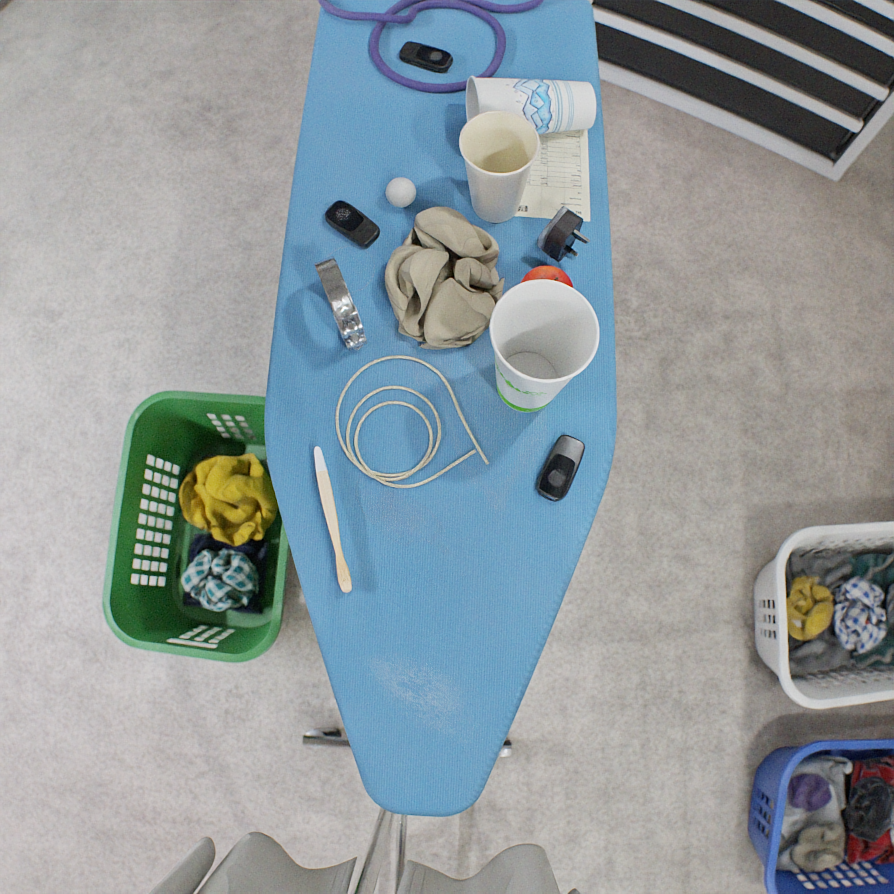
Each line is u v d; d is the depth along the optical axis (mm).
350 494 819
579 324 714
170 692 1628
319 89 949
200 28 2082
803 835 1342
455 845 1532
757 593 1605
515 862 862
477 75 947
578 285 870
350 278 880
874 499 1683
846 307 1804
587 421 831
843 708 1567
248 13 2089
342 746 1495
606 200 899
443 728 757
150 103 2017
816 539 1458
